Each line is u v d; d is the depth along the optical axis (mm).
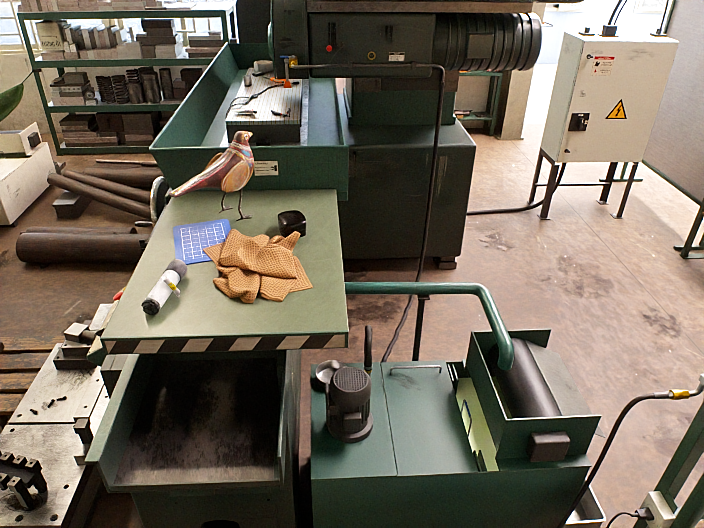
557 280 3101
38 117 5090
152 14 4125
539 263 3255
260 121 2267
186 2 4423
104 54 4276
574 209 3881
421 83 2865
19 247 3101
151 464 1228
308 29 2397
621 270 3196
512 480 1489
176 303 1346
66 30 4268
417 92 2905
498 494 1523
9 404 2095
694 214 3836
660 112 3782
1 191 3430
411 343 2625
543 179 4334
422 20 2393
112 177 4032
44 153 3993
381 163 2779
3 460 1552
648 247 3430
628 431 2171
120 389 1280
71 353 2050
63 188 3731
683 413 2251
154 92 4481
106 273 3121
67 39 4305
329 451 1509
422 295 1742
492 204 3936
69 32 4277
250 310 1325
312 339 1264
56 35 4280
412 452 1512
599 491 1937
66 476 1659
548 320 2785
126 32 4446
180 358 1519
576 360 2529
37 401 1919
